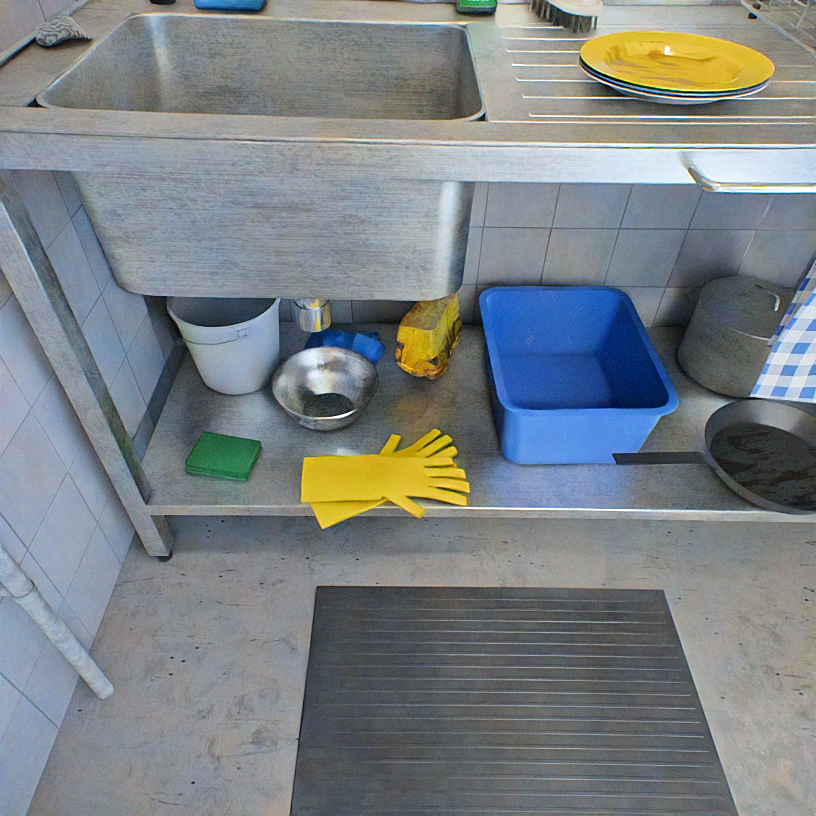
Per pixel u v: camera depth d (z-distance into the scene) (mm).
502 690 1120
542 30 980
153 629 1193
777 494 1200
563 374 1431
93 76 859
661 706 1109
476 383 1407
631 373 1301
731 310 1318
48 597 1025
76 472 1102
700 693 1134
